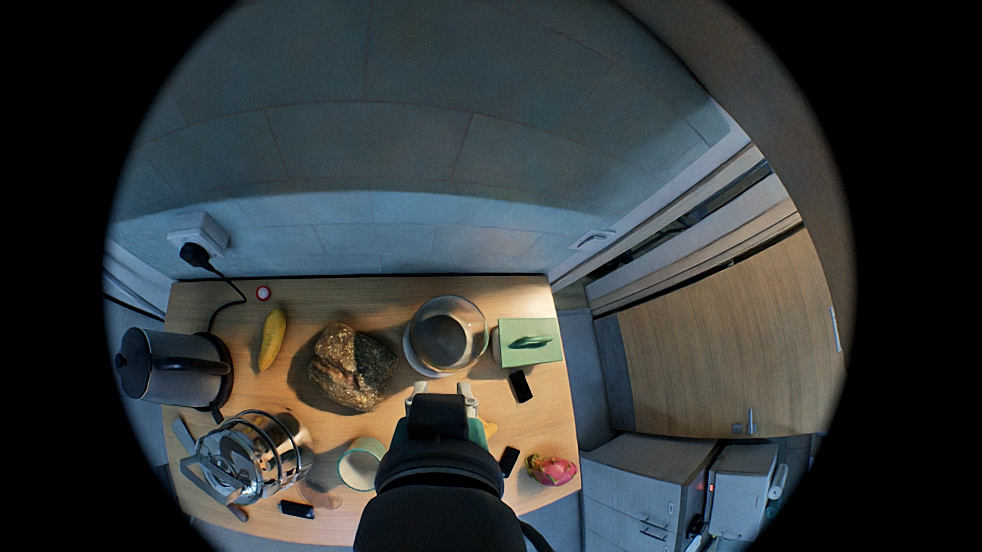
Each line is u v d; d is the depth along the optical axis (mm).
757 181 2574
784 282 512
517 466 442
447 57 132
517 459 449
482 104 180
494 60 139
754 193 617
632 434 1324
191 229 173
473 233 405
